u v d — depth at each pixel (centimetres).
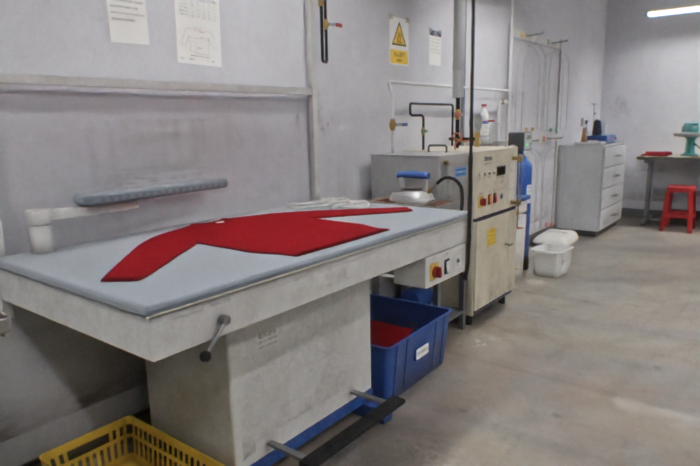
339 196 299.2
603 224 564.4
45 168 179.9
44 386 187.0
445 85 355.7
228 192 239.7
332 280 166.8
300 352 192.6
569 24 554.7
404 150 331.0
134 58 199.8
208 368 174.4
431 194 262.2
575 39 573.7
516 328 321.0
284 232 190.1
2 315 115.0
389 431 217.1
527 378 259.0
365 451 204.3
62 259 161.8
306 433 199.5
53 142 181.0
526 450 202.8
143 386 216.9
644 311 344.5
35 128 176.3
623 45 645.6
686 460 194.9
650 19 625.0
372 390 239.3
